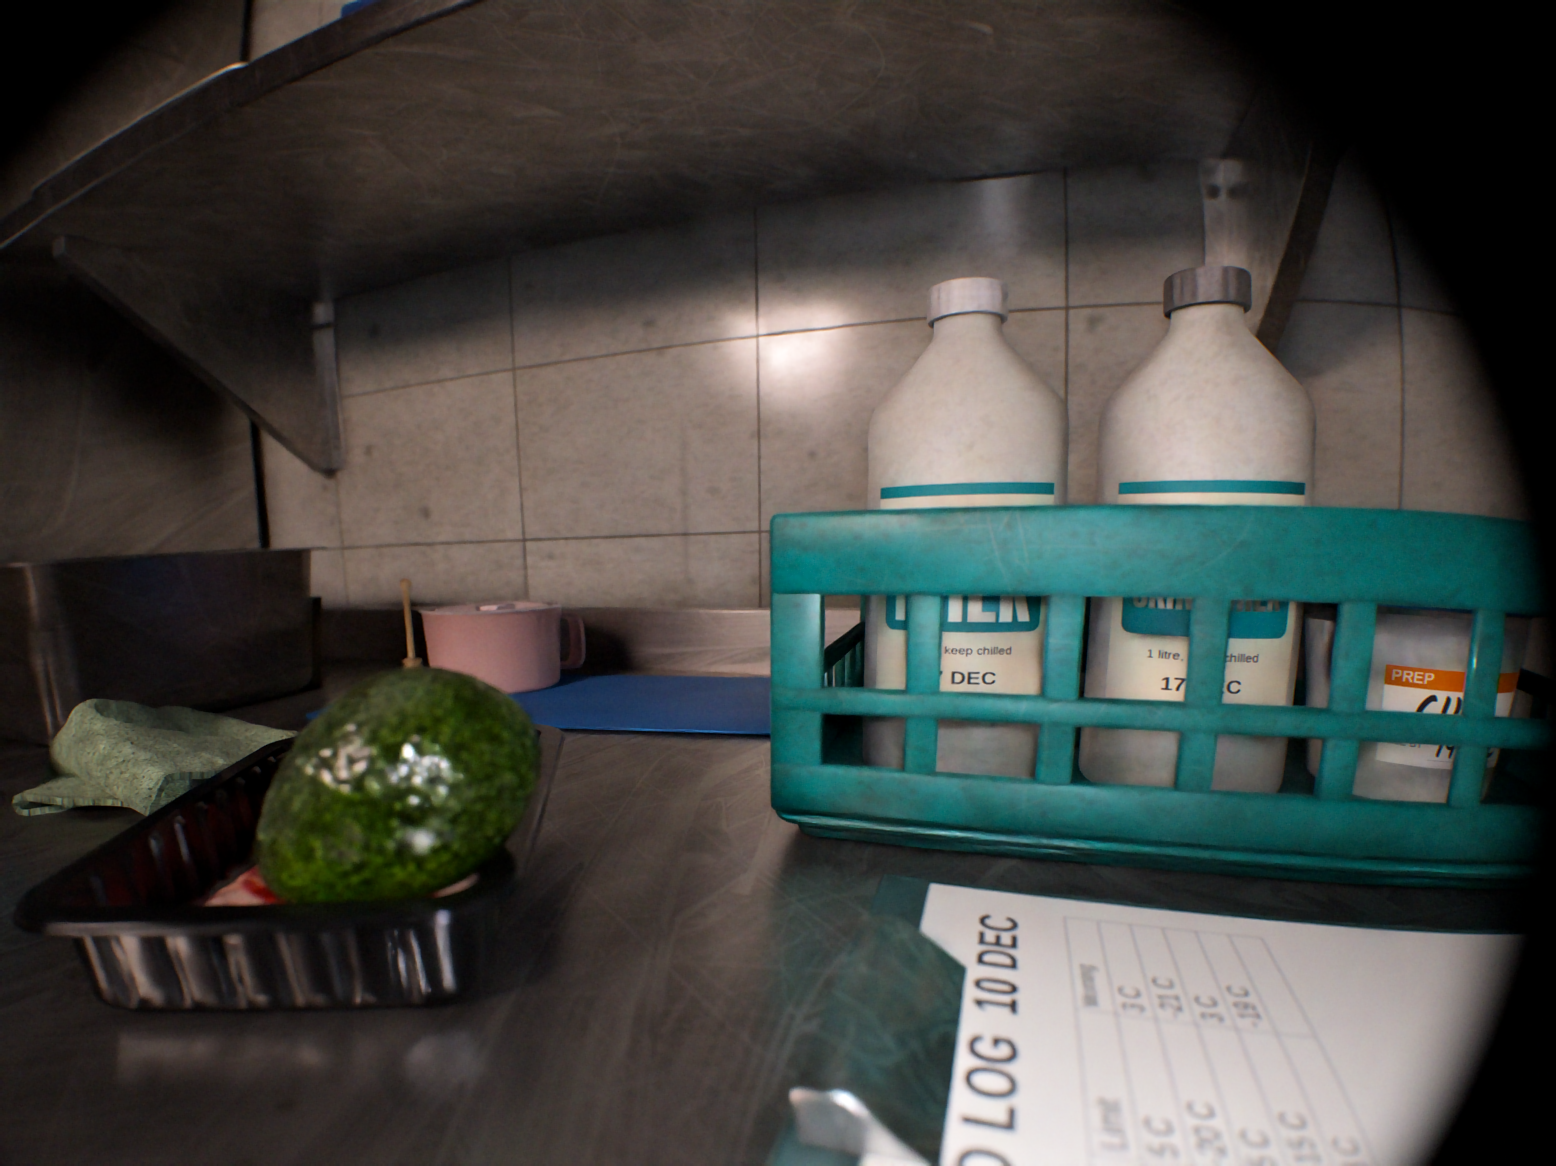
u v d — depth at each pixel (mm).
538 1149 174
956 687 360
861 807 334
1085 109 530
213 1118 180
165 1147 169
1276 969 220
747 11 433
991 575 296
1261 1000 205
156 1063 200
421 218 729
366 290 930
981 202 671
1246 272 300
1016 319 683
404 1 423
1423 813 254
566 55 475
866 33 454
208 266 791
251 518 1048
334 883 213
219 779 332
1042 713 300
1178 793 287
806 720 337
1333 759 264
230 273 821
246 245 748
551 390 873
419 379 937
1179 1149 155
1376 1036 181
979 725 361
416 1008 232
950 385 338
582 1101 191
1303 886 284
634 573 881
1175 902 280
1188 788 286
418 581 999
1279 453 297
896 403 354
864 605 602
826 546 317
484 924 241
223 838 322
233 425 1006
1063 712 297
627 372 835
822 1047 181
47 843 367
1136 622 337
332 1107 187
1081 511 280
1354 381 585
